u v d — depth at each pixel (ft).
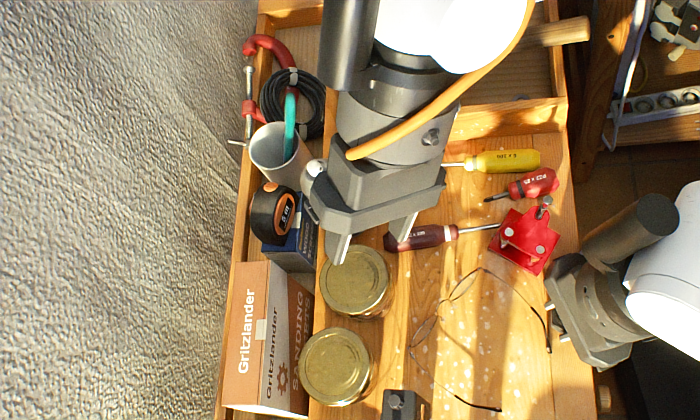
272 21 3.498
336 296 2.445
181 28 2.779
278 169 2.810
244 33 3.511
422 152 1.480
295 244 2.658
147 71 2.503
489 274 2.617
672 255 1.558
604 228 1.708
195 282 2.773
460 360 2.516
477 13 1.162
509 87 2.887
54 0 2.001
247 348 2.241
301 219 2.713
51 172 1.945
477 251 2.665
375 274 2.441
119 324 2.225
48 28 1.966
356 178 1.545
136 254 2.366
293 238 2.672
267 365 2.245
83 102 2.107
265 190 2.540
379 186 1.594
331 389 2.317
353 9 1.208
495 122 2.712
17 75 1.827
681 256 1.543
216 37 3.143
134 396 2.288
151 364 2.407
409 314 2.633
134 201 2.364
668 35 4.685
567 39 2.596
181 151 2.732
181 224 2.689
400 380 2.542
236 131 3.326
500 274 2.606
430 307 2.623
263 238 2.598
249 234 3.025
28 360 1.804
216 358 2.951
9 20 1.812
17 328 1.769
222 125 3.138
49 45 1.965
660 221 1.545
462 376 2.492
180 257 2.662
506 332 2.515
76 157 2.058
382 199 1.641
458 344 2.541
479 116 2.670
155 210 2.504
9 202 1.775
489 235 2.678
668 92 4.831
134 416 2.287
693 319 1.477
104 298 2.155
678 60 5.043
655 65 5.073
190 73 2.842
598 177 5.568
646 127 4.899
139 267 2.379
